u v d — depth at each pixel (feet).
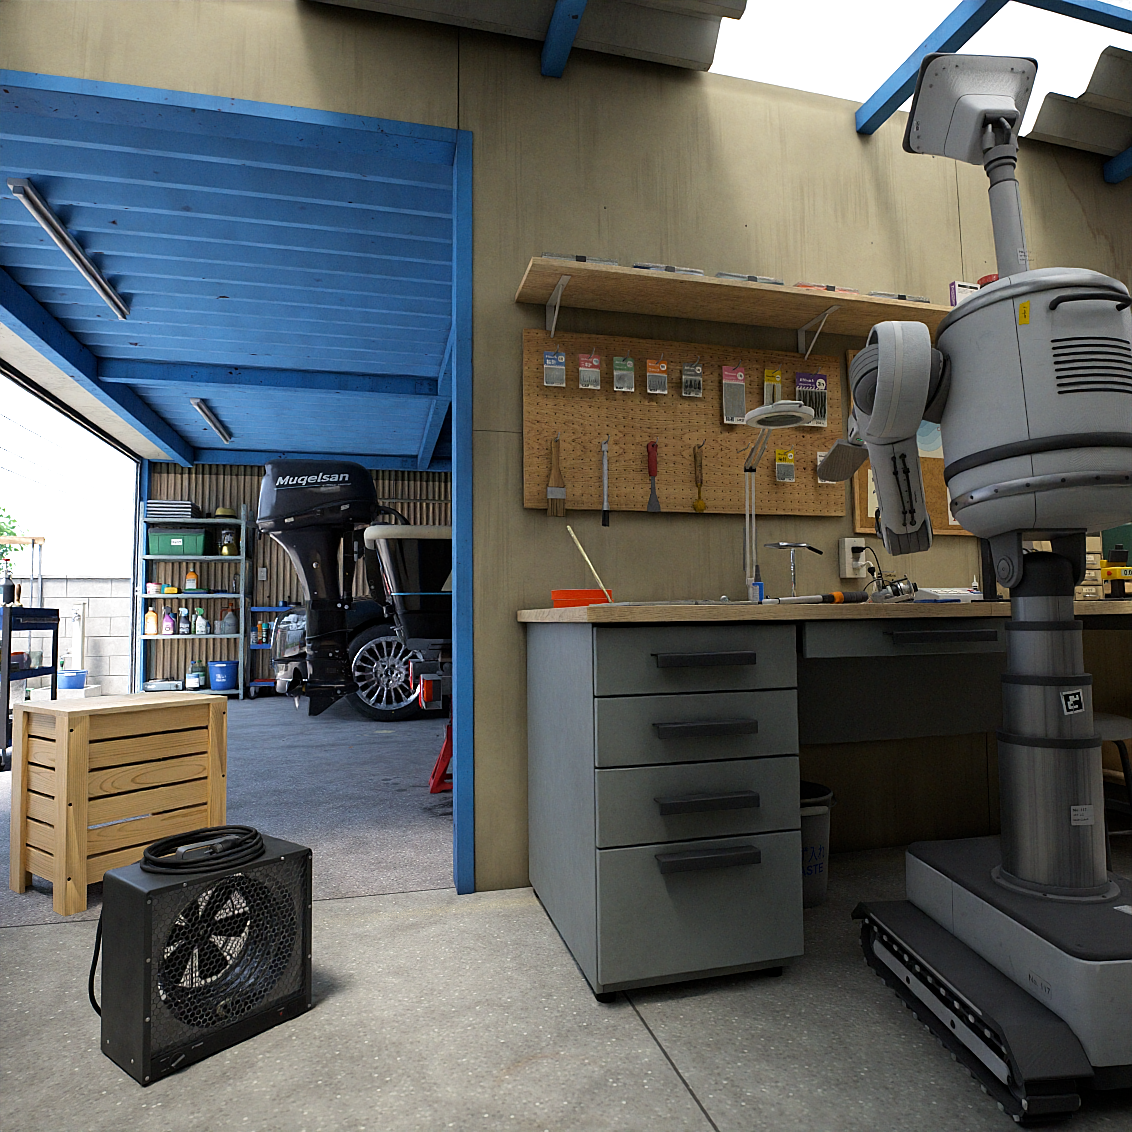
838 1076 3.762
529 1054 4.009
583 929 4.749
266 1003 4.289
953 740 7.783
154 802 6.601
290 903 4.491
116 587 24.154
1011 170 4.589
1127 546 7.434
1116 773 7.679
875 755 7.531
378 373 17.014
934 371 4.374
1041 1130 3.303
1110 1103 3.467
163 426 20.099
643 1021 4.330
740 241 7.533
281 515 11.596
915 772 7.639
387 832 8.296
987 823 7.826
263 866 4.296
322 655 11.978
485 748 6.543
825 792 6.382
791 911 4.753
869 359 4.520
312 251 10.989
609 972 4.427
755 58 7.338
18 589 12.613
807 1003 4.497
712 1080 3.754
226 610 23.353
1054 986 3.507
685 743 4.646
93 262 11.311
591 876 4.579
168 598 23.320
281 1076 3.813
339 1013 4.445
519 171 6.982
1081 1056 3.301
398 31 6.774
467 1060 3.957
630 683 4.581
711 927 4.609
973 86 4.786
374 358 15.731
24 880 6.437
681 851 4.592
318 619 11.982
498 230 6.890
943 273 8.161
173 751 6.769
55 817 6.057
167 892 3.888
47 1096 3.618
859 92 7.711
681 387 7.169
